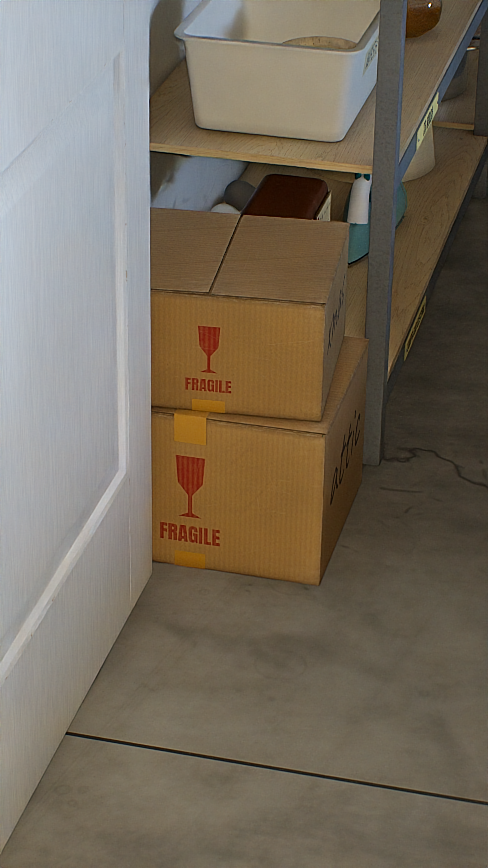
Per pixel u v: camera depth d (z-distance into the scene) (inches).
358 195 149.07
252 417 119.56
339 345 125.92
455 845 102.74
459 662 116.39
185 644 117.51
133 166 107.88
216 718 111.52
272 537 122.07
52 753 107.62
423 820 104.38
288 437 118.66
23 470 97.21
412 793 106.24
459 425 140.46
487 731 110.88
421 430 139.77
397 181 127.10
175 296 116.68
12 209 90.83
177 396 119.70
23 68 89.32
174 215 125.65
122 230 107.94
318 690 113.88
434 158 167.10
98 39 99.16
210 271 118.74
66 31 94.32
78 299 102.12
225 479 121.01
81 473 106.61
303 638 118.22
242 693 113.53
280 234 123.44
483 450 137.52
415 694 113.70
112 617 115.74
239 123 129.90
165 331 117.79
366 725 111.19
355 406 126.99
